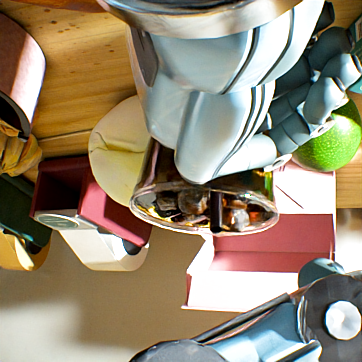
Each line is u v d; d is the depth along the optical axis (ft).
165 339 2.434
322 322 0.313
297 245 2.110
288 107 0.820
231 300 1.697
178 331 2.427
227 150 0.570
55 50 1.363
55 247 2.844
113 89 1.531
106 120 1.456
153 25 0.339
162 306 2.502
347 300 0.321
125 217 2.146
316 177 1.672
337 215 2.373
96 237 2.044
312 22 0.402
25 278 2.837
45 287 2.770
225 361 0.291
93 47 1.336
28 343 2.677
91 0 0.923
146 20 0.332
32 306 2.754
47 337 2.652
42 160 2.114
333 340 0.310
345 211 2.367
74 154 2.023
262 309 0.339
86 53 1.365
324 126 0.758
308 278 0.559
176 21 0.323
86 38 1.301
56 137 1.867
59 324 2.656
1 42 1.202
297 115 0.767
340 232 2.339
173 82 0.521
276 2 0.317
